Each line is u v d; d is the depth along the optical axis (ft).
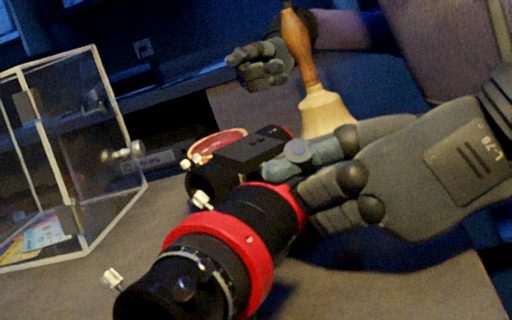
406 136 1.080
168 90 7.116
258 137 1.451
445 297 0.999
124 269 1.724
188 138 7.720
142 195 2.503
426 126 1.073
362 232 1.377
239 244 0.946
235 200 1.086
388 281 1.123
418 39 2.442
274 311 1.178
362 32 3.091
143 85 8.037
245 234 0.965
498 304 0.922
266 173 1.206
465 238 1.165
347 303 1.104
